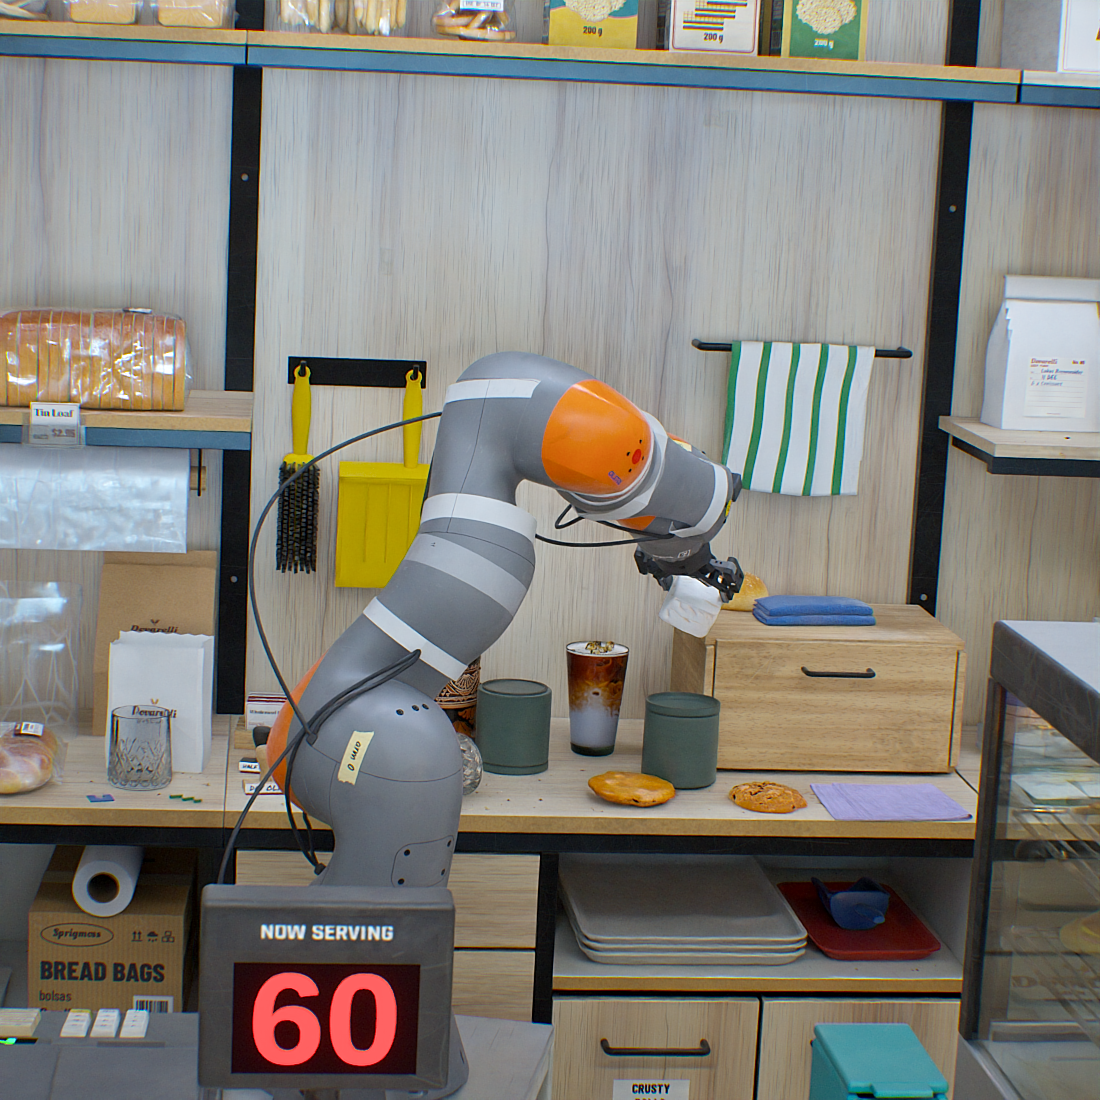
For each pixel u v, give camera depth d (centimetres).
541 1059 284.9
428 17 350.7
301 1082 150.9
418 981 150.5
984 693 377.4
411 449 356.5
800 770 347.8
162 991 331.1
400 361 358.7
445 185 355.3
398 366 358.8
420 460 362.2
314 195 353.7
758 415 359.1
